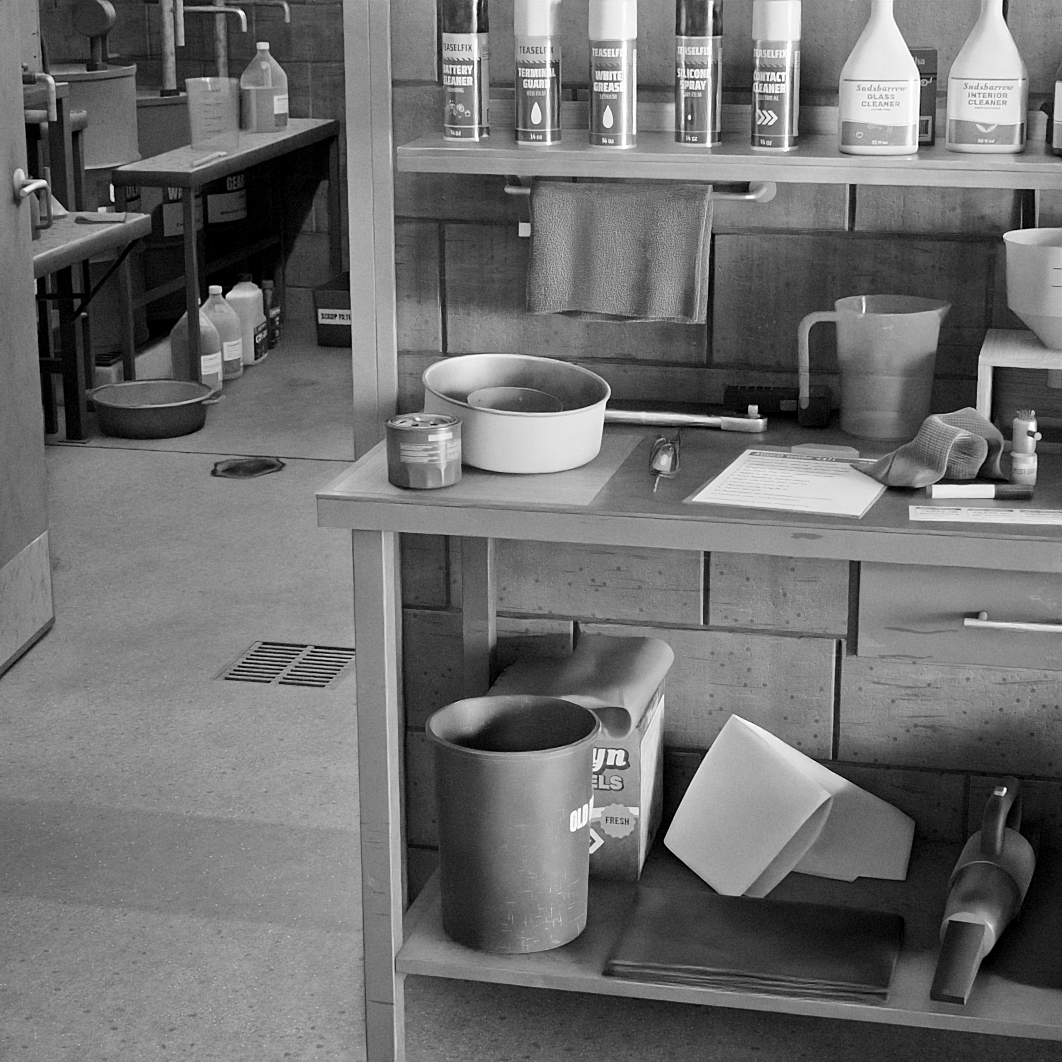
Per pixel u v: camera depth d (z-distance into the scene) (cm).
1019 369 341.8
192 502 641.3
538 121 331.9
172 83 803.1
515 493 309.0
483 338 364.2
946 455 308.2
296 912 395.0
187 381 735.9
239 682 503.7
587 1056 347.5
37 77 651.8
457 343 365.4
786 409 347.0
